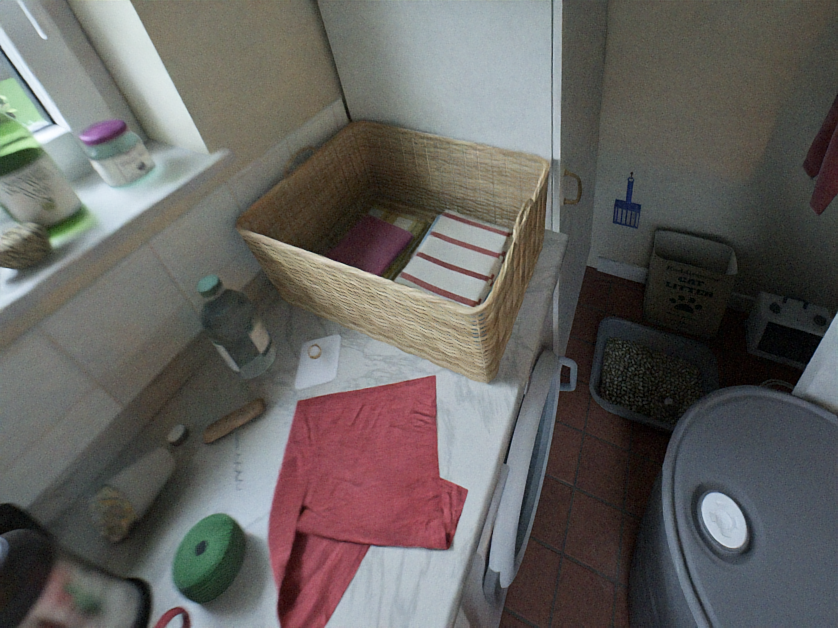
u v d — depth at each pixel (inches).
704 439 31.97
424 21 34.62
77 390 25.20
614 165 64.56
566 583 44.76
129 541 23.90
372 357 31.87
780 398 34.10
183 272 30.25
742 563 26.53
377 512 24.11
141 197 27.66
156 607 21.70
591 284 74.74
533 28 31.24
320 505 24.59
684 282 61.02
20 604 16.23
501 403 28.73
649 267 66.58
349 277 28.14
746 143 54.96
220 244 32.67
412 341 30.19
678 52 52.40
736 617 24.65
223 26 30.91
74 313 24.56
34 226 23.18
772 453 31.01
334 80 42.33
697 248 64.27
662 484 30.08
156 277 28.56
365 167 44.88
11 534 17.40
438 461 26.16
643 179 63.84
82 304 24.86
